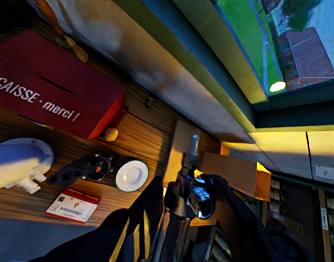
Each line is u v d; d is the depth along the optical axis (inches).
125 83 13.57
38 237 25.36
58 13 8.13
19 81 5.37
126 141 12.79
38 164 7.62
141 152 13.68
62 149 9.28
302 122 8.69
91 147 10.65
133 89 14.11
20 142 7.53
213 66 8.39
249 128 12.97
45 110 5.93
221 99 10.20
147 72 11.61
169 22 6.10
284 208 24.88
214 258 33.11
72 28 9.30
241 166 12.90
